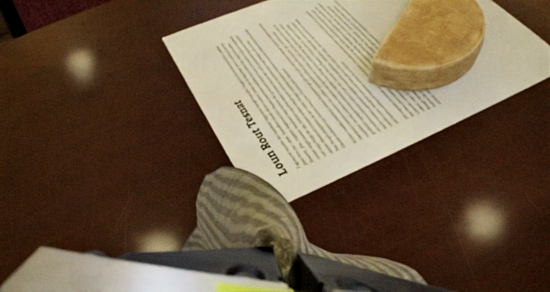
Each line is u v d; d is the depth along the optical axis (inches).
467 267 11.14
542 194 12.19
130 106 15.14
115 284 2.79
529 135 13.42
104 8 18.65
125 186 13.24
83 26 18.02
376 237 11.81
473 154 13.15
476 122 13.84
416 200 12.38
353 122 14.12
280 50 16.27
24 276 2.69
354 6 17.56
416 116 14.11
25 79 16.38
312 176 13.04
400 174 12.91
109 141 14.30
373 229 11.96
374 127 13.95
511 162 12.89
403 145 13.48
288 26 17.05
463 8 15.38
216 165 13.49
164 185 13.18
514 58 15.41
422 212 12.15
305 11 17.54
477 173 12.75
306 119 14.30
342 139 13.75
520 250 11.28
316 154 13.49
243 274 3.42
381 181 12.81
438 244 11.57
